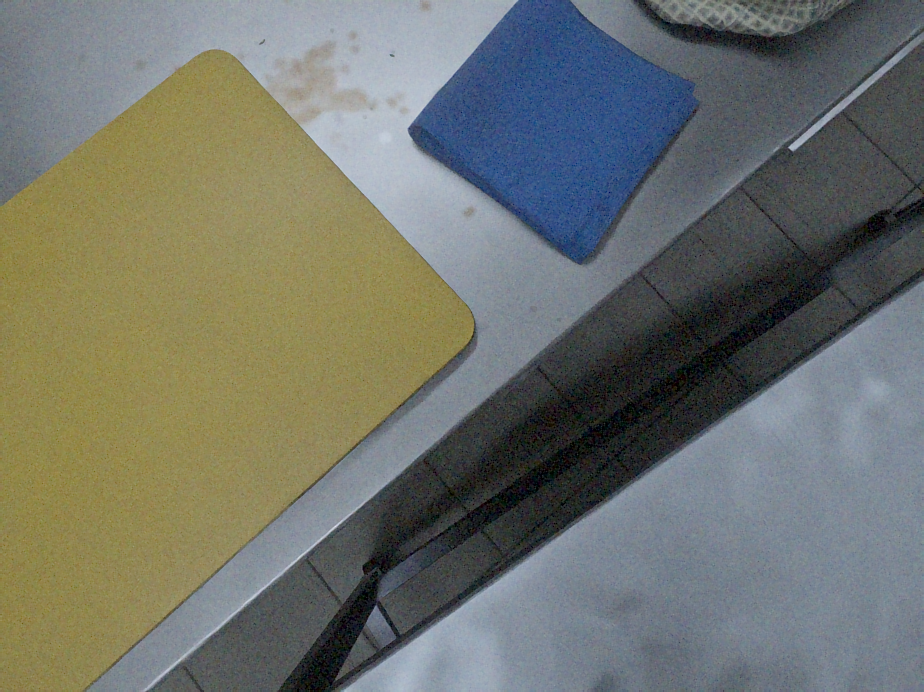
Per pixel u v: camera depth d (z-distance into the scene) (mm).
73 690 359
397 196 422
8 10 441
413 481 1222
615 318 1279
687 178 426
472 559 1200
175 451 381
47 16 441
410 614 1183
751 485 486
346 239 404
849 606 472
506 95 421
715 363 1057
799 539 480
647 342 1271
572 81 427
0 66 434
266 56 438
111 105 430
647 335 1274
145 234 403
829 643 468
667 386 1050
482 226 419
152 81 434
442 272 414
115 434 383
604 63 430
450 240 417
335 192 409
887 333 507
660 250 418
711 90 437
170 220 405
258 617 1179
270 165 412
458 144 411
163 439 382
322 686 632
